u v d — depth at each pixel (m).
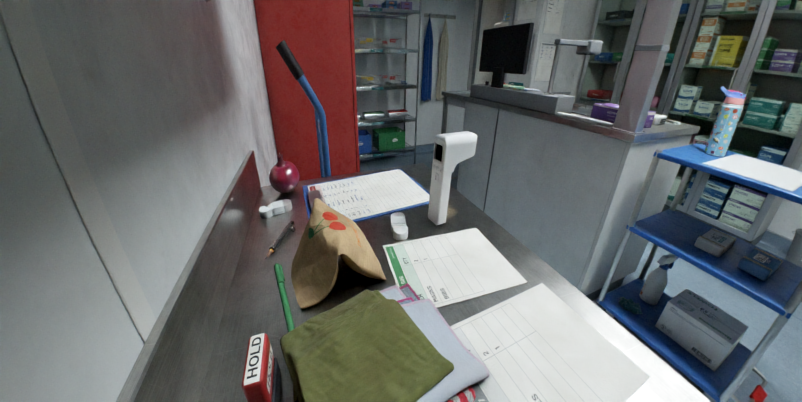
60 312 0.133
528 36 1.485
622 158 1.077
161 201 0.254
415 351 0.266
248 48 0.809
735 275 0.838
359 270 0.363
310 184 0.704
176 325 0.226
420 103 3.704
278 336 0.311
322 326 0.301
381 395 0.227
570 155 1.310
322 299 0.349
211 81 0.440
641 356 0.279
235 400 0.248
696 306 1.060
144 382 0.174
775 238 1.826
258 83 0.934
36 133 0.130
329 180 0.727
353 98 1.269
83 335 0.146
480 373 0.256
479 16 3.359
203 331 0.276
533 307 0.344
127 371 0.178
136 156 0.221
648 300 1.264
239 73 0.655
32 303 0.118
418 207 0.590
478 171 2.078
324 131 0.814
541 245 1.557
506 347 0.296
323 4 1.081
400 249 0.456
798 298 0.663
